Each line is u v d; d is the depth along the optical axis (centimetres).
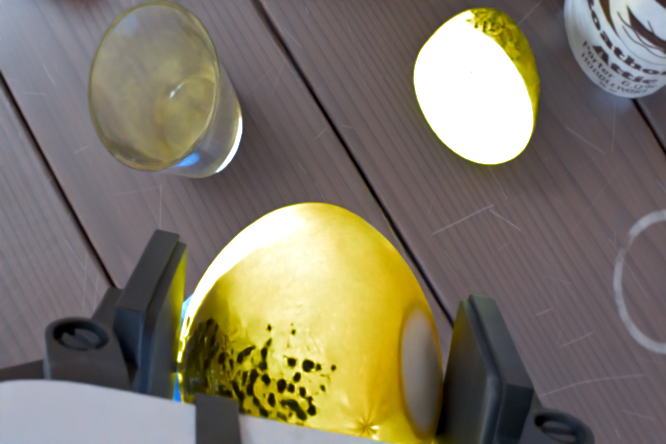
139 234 43.1
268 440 10.1
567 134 41.9
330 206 19.0
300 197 42.6
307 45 43.0
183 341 18.3
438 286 42.0
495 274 41.8
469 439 15.4
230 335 16.6
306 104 42.8
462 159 42.2
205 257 42.8
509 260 41.8
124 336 13.9
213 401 10.7
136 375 13.8
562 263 41.6
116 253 43.1
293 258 16.9
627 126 41.7
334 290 16.2
